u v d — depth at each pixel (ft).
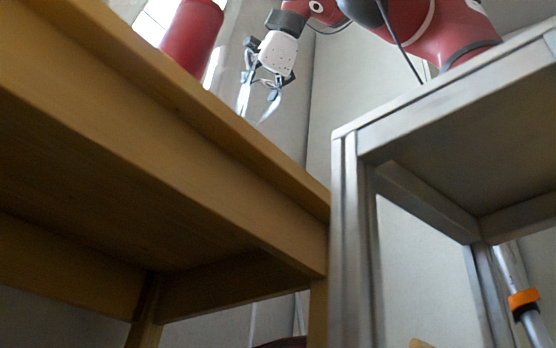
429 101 1.530
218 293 2.465
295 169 2.081
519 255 6.151
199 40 1.968
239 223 1.769
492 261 2.107
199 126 1.749
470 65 1.505
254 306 3.262
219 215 1.694
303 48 6.910
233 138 1.814
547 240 6.285
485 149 1.820
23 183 1.970
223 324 3.377
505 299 1.980
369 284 1.301
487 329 1.871
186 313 2.472
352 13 2.439
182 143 1.663
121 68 1.512
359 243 1.335
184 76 1.636
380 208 4.422
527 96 1.399
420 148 1.793
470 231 2.079
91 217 2.208
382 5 2.403
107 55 1.468
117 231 2.323
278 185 2.082
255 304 3.278
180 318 2.495
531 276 6.060
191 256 2.578
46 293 2.155
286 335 3.956
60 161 1.868
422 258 3.857
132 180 1.994
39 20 1.335
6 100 1.198
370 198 1.516
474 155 1.847
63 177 1.952
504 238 2.127
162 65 1.555
